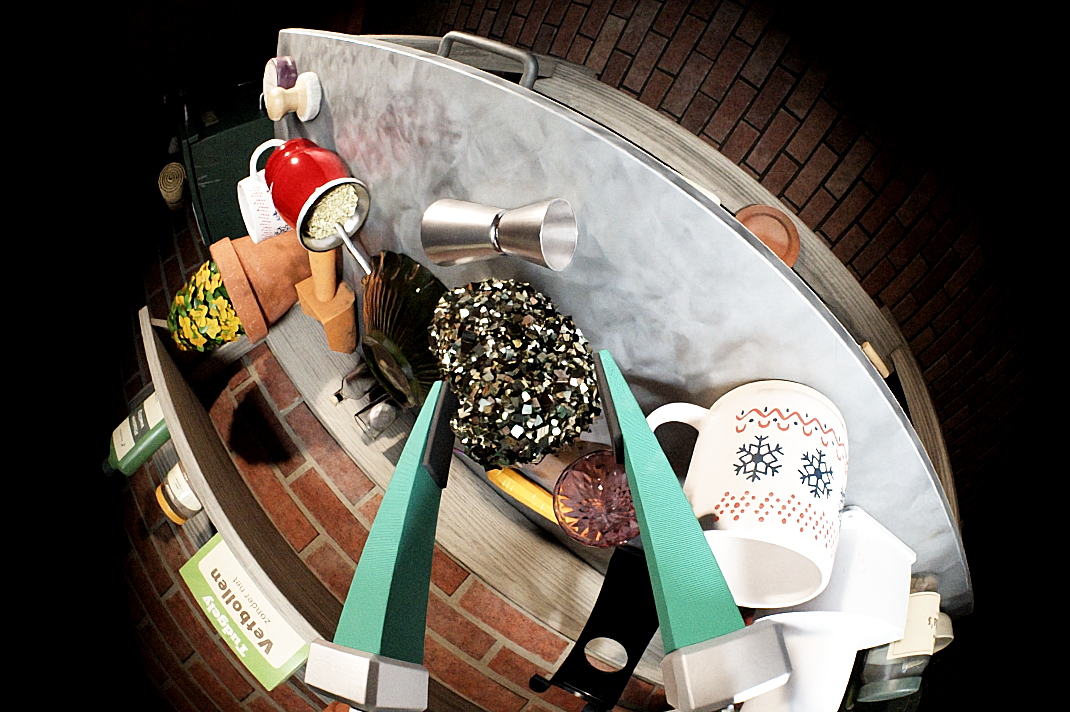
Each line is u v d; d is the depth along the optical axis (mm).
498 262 236
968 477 521
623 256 180
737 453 138
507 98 161
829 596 131
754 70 558
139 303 414
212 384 449
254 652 176
